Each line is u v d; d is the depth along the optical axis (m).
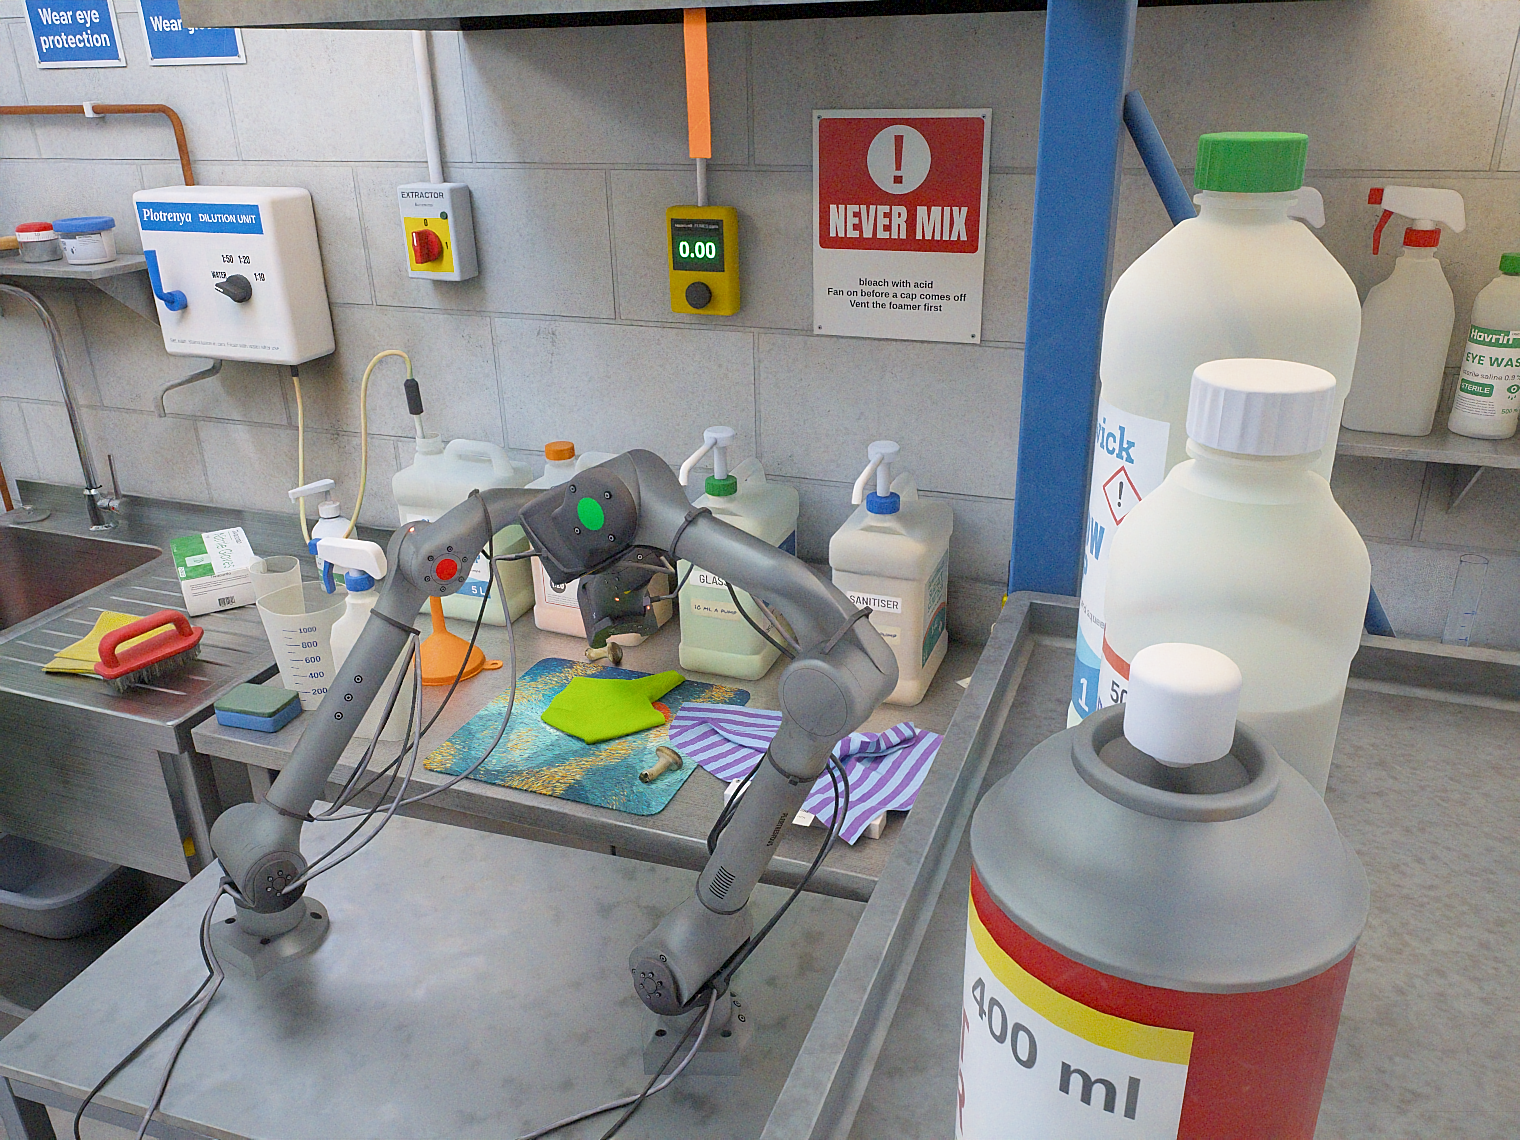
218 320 1.960
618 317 1.818
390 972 1.214
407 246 1.839
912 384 1.692
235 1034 1.141
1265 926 0.179
